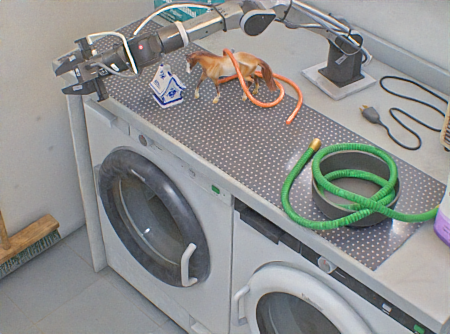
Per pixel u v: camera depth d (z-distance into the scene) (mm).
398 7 1842
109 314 2417
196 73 1889
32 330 2357
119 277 2537
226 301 2045
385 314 1550
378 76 1900
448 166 1639
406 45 1884
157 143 1883
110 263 2536
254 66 1734
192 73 1889
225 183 1611
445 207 1420
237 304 1831
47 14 2110
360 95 1835
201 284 2104
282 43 2009
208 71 1723
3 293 2469
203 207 1882
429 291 1369
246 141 1688
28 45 2115
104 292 2486
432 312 1331
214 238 1919
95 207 2368
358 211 1428
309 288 1645
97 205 2370
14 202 2389
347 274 1572
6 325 2368
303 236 1497
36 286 2497
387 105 1806
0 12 1980
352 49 1775
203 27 1601
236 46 1993
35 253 2593
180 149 1677
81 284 2509
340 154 1575
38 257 2596
